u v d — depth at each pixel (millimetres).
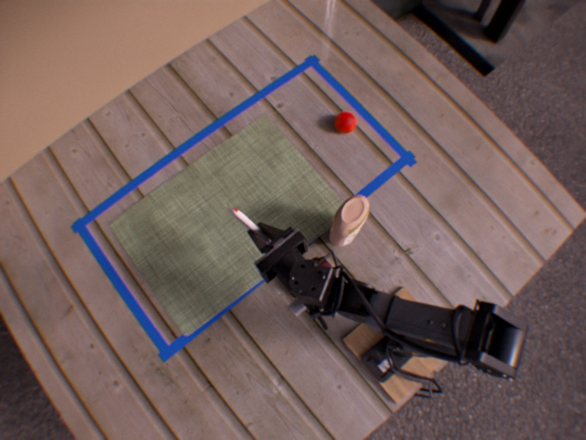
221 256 1080
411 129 1192
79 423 956
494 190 1145
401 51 1270
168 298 1047
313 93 1219
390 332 689
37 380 1707
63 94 1058
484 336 652
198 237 1092
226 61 1248
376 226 1110
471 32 2265
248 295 1055
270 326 1035
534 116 2118
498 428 1684
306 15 1303
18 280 1052
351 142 1177
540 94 2160
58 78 1006
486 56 2219
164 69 1238
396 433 1681
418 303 693
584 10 2373
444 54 2212
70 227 1096
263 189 1132
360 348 1009
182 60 1248
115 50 1067
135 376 994
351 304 751
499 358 631
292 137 1178
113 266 1069
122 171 1143
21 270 1060
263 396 988
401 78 1241
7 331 1762
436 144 1180
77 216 1105
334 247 1093
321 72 1240
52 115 1086
